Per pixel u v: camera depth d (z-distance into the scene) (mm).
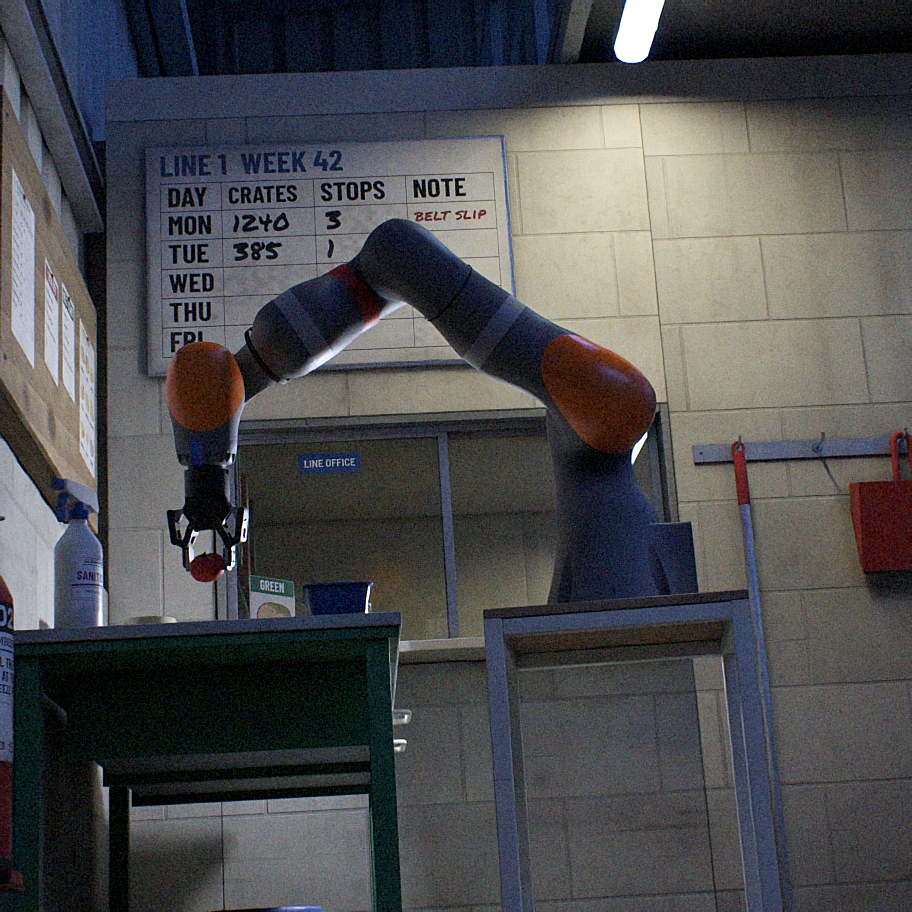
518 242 4413
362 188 4418
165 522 4181
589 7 4299
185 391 2926
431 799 4029
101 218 4493
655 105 4531
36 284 3259
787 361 4354
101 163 4534
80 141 4195
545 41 4999
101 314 4422
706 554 4212
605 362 2916
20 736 2714
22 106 3679
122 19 5467
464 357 3002
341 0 9207
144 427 4243
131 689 2925
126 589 4133
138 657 2809
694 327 4369
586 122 4510
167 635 2750
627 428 2911
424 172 4437
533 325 2964
